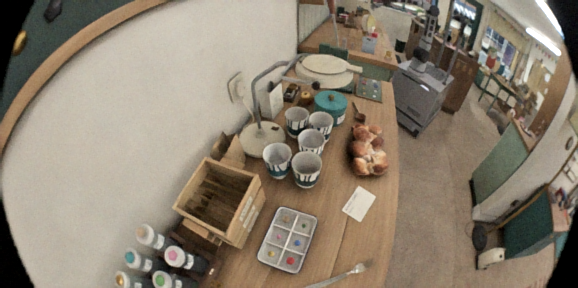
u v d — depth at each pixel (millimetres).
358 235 453
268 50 767
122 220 281
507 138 792
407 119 1725
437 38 1657
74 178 164
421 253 995
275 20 732
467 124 1900
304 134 585
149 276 285
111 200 253
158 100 343
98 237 207
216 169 489
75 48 110
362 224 473
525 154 540
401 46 3322
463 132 1794
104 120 222
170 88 367
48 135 103
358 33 1253
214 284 364
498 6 1268
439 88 1310
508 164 743
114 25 164
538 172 405
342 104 682
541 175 385
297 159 530
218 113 577
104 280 190
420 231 1112
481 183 1085
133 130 296
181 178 474
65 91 125
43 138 92
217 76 518
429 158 1562
